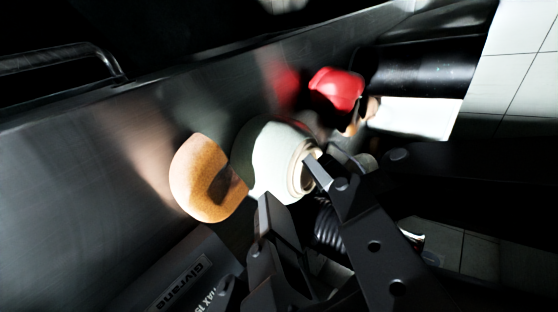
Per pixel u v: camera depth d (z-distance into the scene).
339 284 0.643
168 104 0.169
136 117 0.154
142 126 0.159
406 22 0.559
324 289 0.295
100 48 0.206
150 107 0.160
